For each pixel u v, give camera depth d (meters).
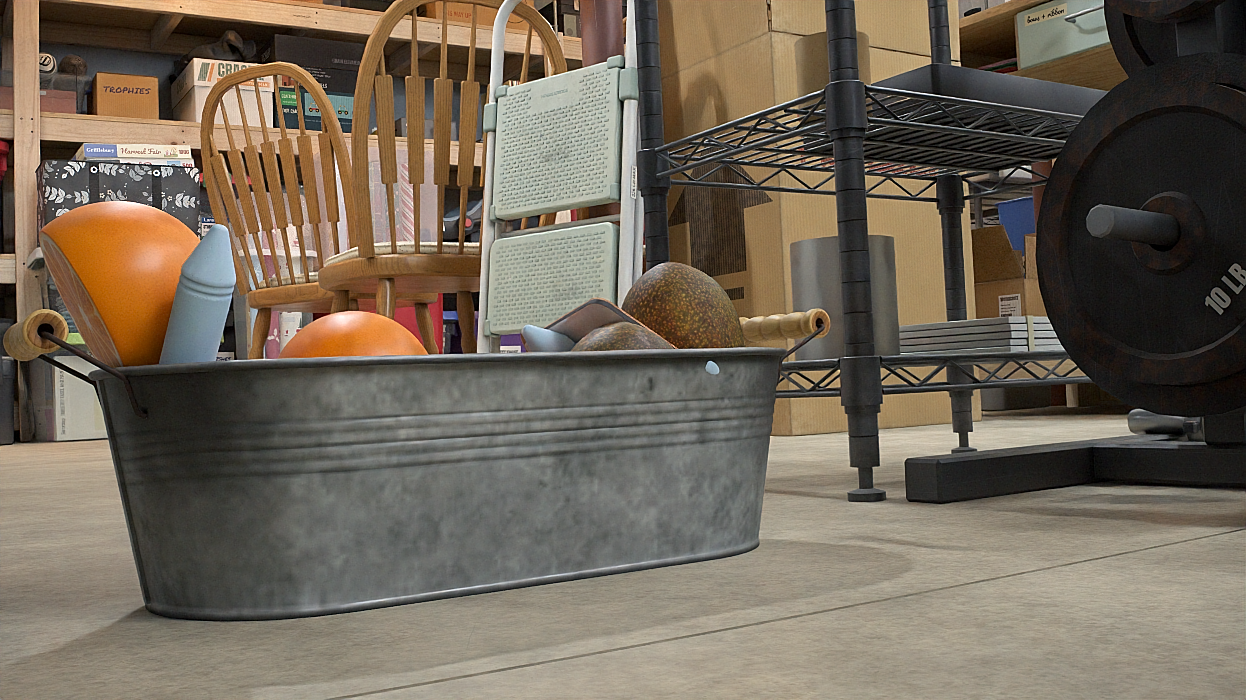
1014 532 0.737
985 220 6.376
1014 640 0.441
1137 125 0.911
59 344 0.526
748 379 0.692
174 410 0.543
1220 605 0.482
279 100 3.241
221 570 0.549
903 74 1.152
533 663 0.443
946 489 0.921
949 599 0.529
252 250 4.247
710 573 0.636
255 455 0.540
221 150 4.787
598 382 0.629
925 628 0.471
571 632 0.497
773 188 1.326
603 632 0.494
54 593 0.655
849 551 0.692
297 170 5.297
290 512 0.547
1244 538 0.659
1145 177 0.904
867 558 0.662
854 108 0.972
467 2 2.720
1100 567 0.591
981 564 0.621
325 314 4.492
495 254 2.475
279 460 0.542
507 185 2.479
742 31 2.253
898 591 0.555
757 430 0.705
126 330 0.546
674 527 0.668
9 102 4.484
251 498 0.543
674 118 2.454
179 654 0.481
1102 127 0.932
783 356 0.769
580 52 5.718
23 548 0.880
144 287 0.549
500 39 2.564
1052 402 3.191
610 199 2.298
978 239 2.625
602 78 2.351
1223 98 0.844
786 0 2.203
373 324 0.688
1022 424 2.197
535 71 6.217
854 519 0.848
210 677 0.438
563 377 0.616
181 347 0.542
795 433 2.160
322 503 0.551
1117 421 2.129
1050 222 0.974
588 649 0.462
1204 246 0.861
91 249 0.544
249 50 4.953
